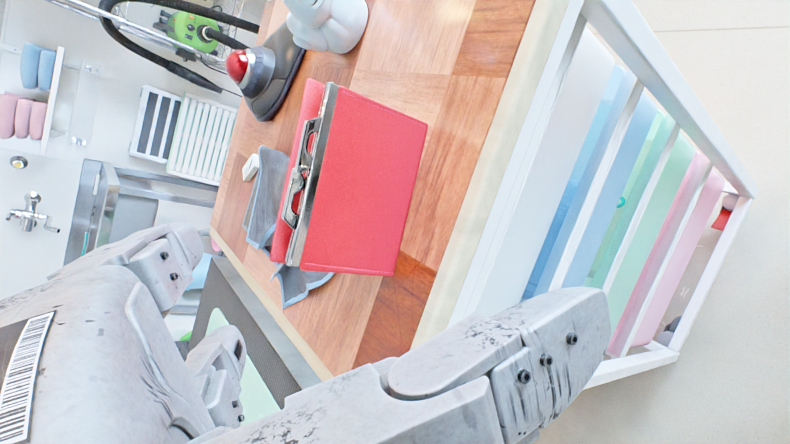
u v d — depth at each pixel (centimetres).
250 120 51.7
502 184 25.0
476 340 8.1
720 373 75.4
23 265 189.8
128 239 14.7
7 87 167.3
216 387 14.9
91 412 6.0
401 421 6.5
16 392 5.9
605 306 9.7
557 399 8.6
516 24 22.6
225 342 18.4
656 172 43.4
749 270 74.3
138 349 8.0
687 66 86.1
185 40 165.8
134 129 198.2
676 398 79.8
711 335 77.1
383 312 27.6
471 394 6.7
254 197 46.9
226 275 57.8
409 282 26.1
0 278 186.3
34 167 180.6
